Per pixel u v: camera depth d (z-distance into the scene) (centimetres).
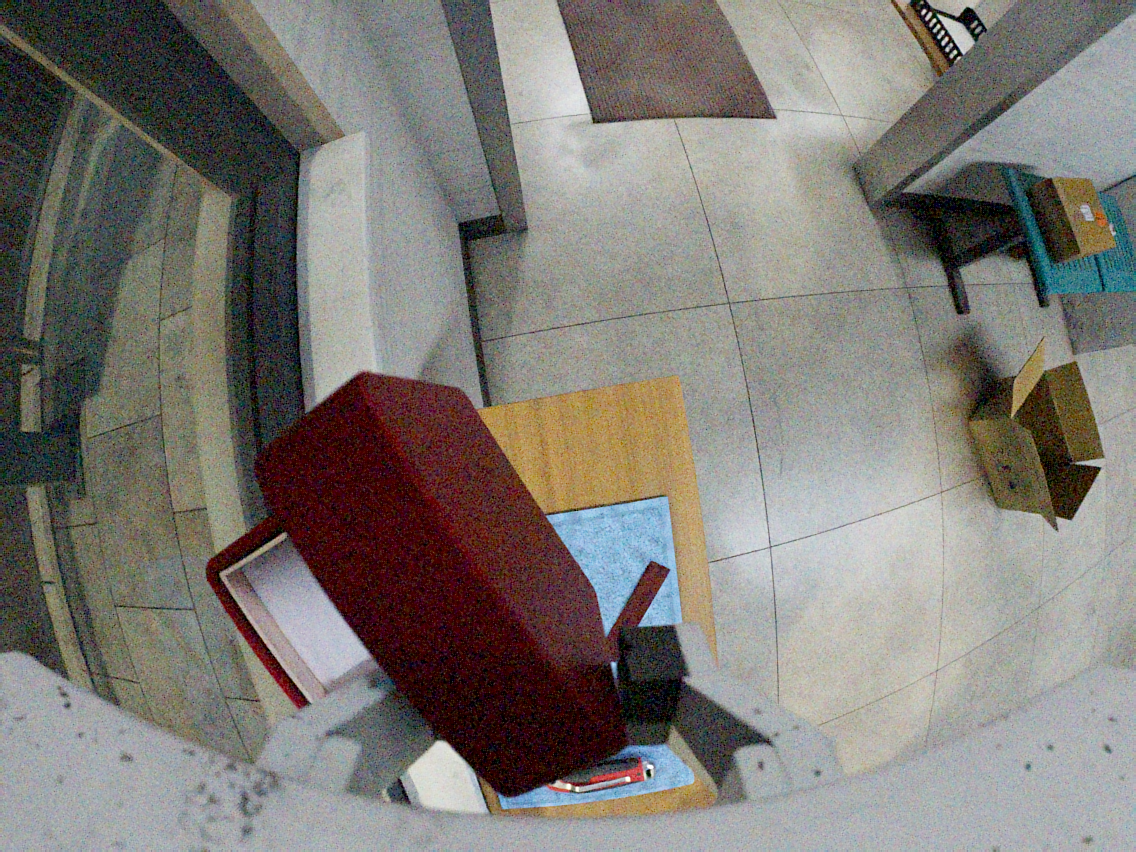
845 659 110.0
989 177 87.3
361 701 6.0
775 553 111.3
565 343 113.2
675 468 42.3
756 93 115.1
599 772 38.8
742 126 115.2
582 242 114.0
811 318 113.2
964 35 72.1
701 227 114.1
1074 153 63.4
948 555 110.8
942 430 112.1
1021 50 41.9
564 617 7.8
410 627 5.7
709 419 112.5
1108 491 110.7
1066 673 108.0
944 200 106.4
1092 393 112.2
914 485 111.6
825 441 112.2
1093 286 69.2
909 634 110.0
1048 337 113.0
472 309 107.5
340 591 5.6
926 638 109.9
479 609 5.7
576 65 116.1
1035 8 33.9
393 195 52.5
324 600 12.7
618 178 114.6
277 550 12.5
